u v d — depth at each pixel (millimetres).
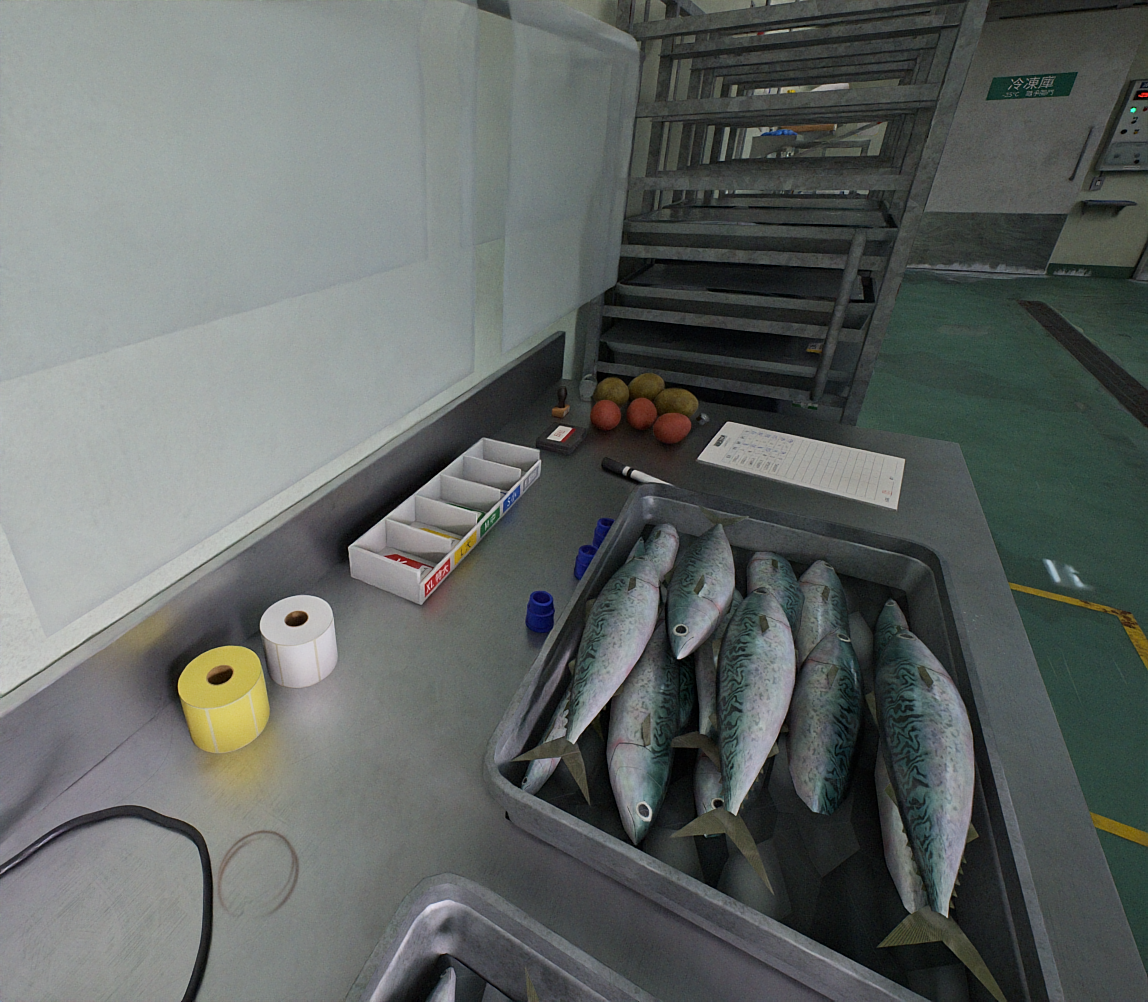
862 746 559
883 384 3730
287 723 622
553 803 521
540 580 813
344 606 780
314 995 421
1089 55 5651
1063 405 3360
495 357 1214
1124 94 5711
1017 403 3405
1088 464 2758
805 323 1357
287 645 636
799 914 440
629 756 518
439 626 741
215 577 664
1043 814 513
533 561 851
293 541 764
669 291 1469
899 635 580
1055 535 2282
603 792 528
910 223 1149
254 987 426
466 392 1120
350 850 507
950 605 638
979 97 6140
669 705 560
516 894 472
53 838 525
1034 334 4558
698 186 1337
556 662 620
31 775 531
